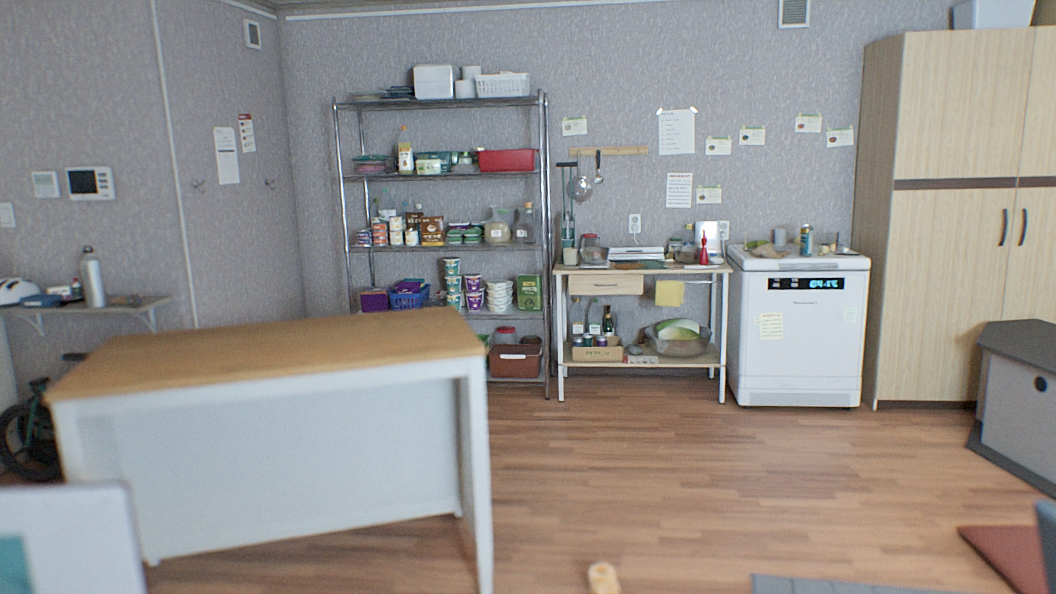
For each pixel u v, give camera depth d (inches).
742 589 97.38
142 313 136.39
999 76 138.92
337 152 161.71
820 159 167.94
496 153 159.83
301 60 176.37
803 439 143.60
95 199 131.12
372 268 184.42
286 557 108.22
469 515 100.33
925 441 140.99
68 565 64.12
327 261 187.19
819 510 116.83
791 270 151.56
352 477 101.11
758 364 156.11
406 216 174.47
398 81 174.87
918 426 148.08
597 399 168.67
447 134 176.39
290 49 176.08
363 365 85.51
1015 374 128.96
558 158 174.66
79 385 79.83
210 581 102.85
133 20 124.12
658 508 119.00
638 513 117.63
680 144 170.71
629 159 172.83
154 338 98.50
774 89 165.67
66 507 62.92
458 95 158.71
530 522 115.91
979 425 146.00
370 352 88.87
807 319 152.76
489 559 95.87
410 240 166.08
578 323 176.51
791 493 122.54
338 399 98.29
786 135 167.61
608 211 176.15
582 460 137.37
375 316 106.98
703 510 117.93
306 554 108.85
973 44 138.19
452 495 105.70
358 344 92.53
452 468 104.81
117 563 64.37
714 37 164.64
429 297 186.24
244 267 158.34
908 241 147.60
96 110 128.48
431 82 160.14
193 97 139.17
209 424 94.48
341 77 176.20
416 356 87.01
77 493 62.70
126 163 130.07
